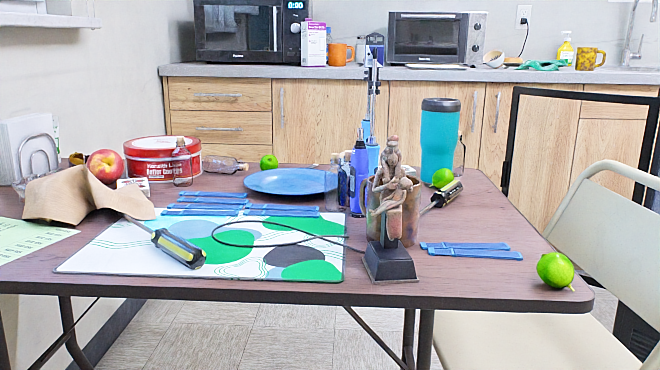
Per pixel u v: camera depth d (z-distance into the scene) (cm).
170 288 65.0
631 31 254.5
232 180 112.7
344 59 229.1
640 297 87.8
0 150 104.1
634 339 156.0
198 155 115.4
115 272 68.2
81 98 158.3
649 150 144.6
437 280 67.9
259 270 69.4
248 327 194.8
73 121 154.1
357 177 88.3
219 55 228.5
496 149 223.7
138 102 200.4
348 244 79.1
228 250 75.6
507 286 66.5
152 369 169.7
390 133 224.0
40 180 87.1
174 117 226.7
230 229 83.7
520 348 106.1
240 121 225.8
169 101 225.8
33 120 110.2
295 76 215.4
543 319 117.1
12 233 81.2
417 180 79.3
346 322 199.1
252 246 76.5
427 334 88.6
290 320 199.9
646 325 152.0
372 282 66.9
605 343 108.2
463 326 113.8
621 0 258.1
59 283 65.6
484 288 65.9
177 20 241.8
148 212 89.5
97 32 167.0
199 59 229.1
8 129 102.8
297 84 220.2
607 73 209.1
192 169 113.6
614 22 261.5
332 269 70.0
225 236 80.8
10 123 103.3
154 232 75.0
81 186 90.1
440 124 107.7
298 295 64.4
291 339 187.5
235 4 222.5
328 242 79.1
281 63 246.8
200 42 227.1
